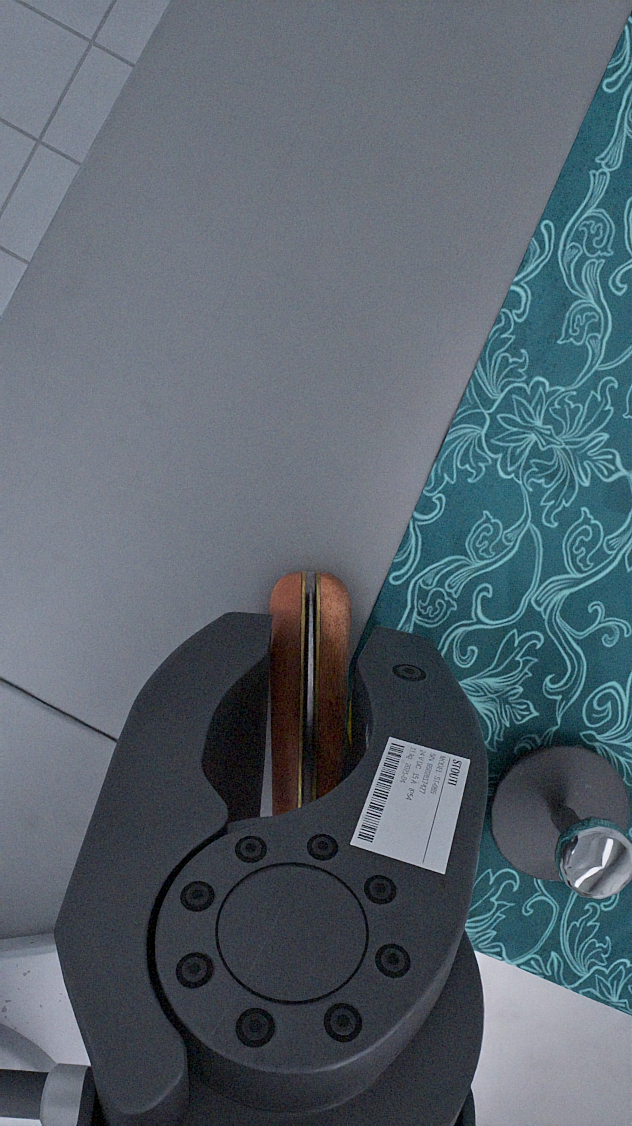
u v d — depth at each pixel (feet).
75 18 3.439
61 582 0.764
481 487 0.761
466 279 0.745
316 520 0.765
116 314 0.739
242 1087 0.337
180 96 0.719
